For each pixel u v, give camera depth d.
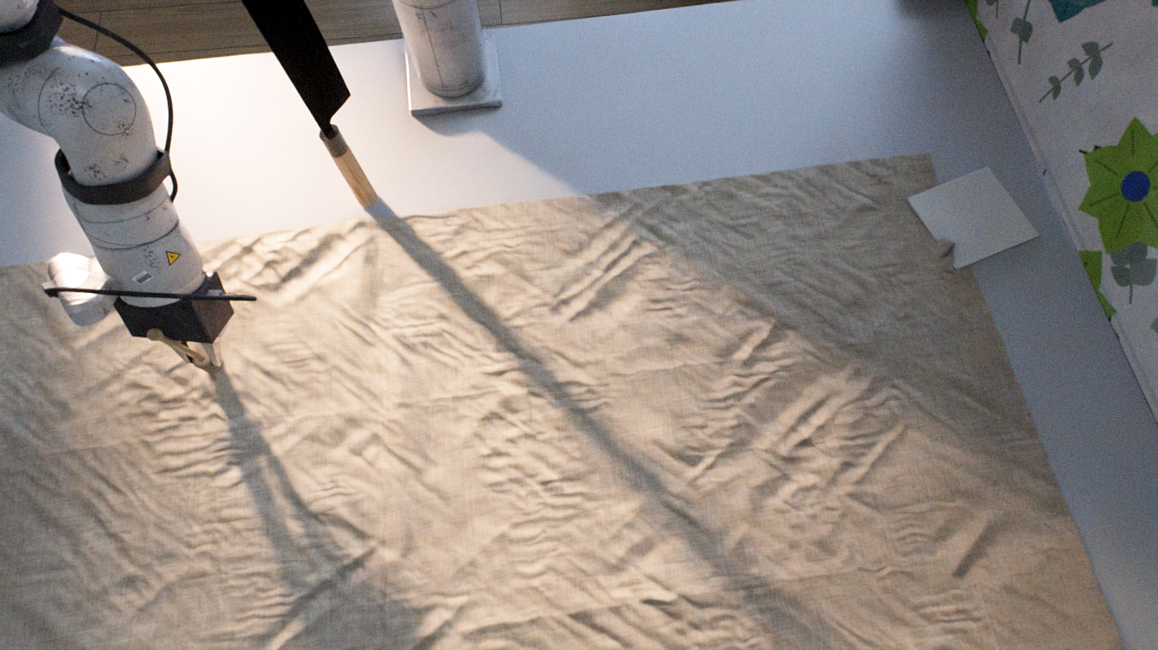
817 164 0.794
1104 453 0.672
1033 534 0.644
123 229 0.535
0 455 0.678
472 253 0.755
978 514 0.651
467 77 0.795
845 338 0.716
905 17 0.871
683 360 0.708
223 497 0.662
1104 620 0.618
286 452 0.677
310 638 0.617
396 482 0.663
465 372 0.705
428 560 0.639
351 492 0.663
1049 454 0.672
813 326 0.721
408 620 0.621
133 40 1.973
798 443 0.676
